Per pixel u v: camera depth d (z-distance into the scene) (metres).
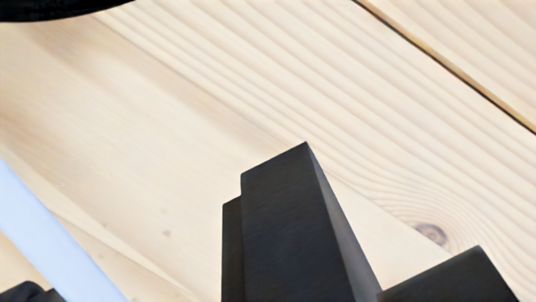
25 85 0.199
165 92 0.200
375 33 0.196
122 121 0.202
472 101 0.202
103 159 0.206
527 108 0.203
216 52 0.197
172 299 0.221
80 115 0.202
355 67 0.199
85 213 0.211
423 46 0.198
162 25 0.194
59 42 0.195
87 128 0.203
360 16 0.195
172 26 0.194
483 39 0.197
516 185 0.211
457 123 0.204
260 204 0.057
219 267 0.218
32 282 0.068
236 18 0.194
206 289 0.220
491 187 0.211
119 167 0.207
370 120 0.204
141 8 0.192
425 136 0.206
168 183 0.209
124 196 0.210
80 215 0.211
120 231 0.213
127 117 0.202
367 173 0.209
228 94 0.201
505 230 0.216
